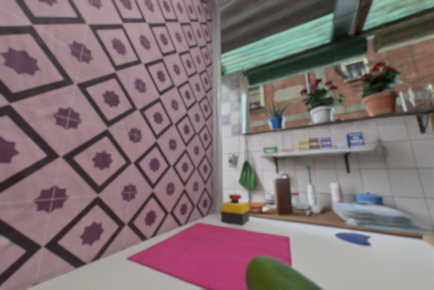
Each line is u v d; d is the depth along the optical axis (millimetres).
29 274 199
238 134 1879
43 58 231
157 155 395
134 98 355
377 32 1511
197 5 661
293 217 1008
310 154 1397
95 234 264
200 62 634
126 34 354
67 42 258
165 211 399
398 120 1238
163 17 468
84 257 248
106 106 301
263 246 317
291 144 1593
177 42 515
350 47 1496
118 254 283
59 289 195
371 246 324
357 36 1556
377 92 1460
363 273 232
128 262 257
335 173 1376
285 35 1765
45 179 220
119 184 307
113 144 305
